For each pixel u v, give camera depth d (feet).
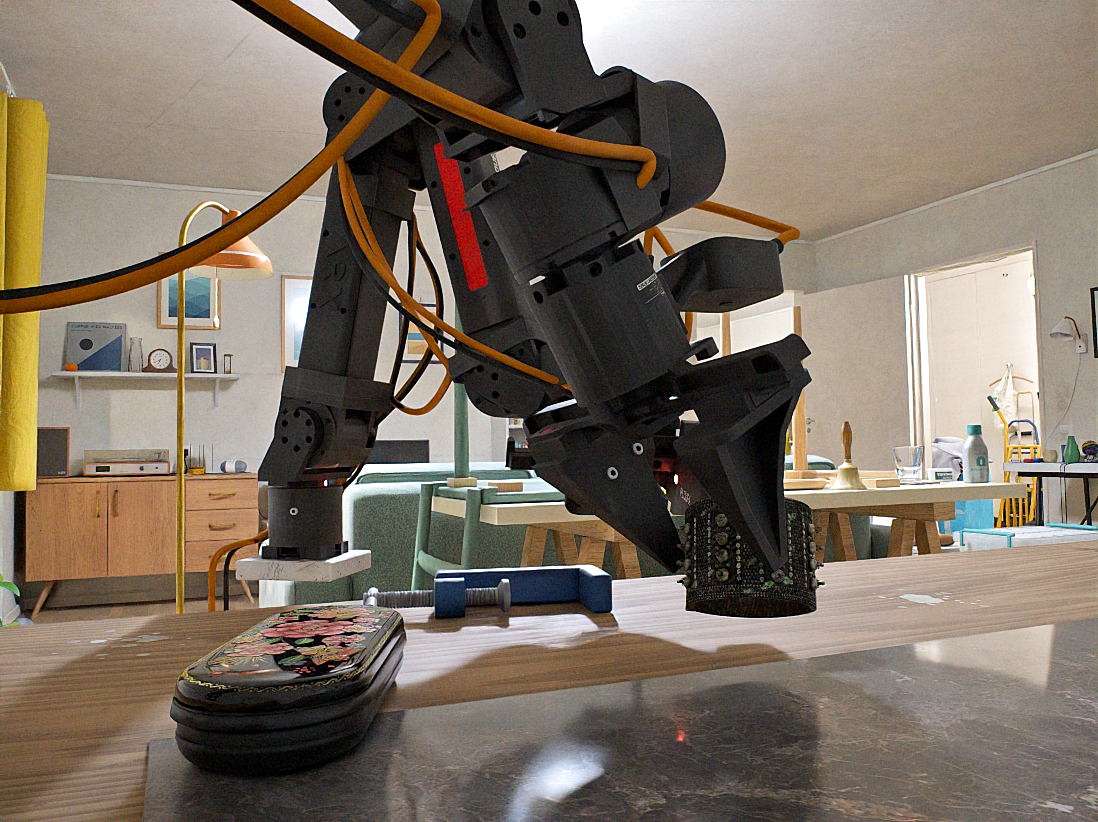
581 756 0.976
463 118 0.965
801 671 1.324
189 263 0.947
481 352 2.085
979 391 24.771
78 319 17.190
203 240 0.956
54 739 1.067
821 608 1.857
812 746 0.993
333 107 2.369
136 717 1.156
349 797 0.868
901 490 6.836
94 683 1.330
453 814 0.824
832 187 18.968
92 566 15.823
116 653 1.531
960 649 1.441
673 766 0.940
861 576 2.291
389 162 2.381
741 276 1.387
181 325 7.114
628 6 11.008
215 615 1.883
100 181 17.399
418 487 7.373
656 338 1.250
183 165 16.794
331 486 2.464
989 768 0.912
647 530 1.446
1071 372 17.105
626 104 1.314
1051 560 2.514
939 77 13.262
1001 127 15.413
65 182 17.224
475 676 1.349
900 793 0.853
